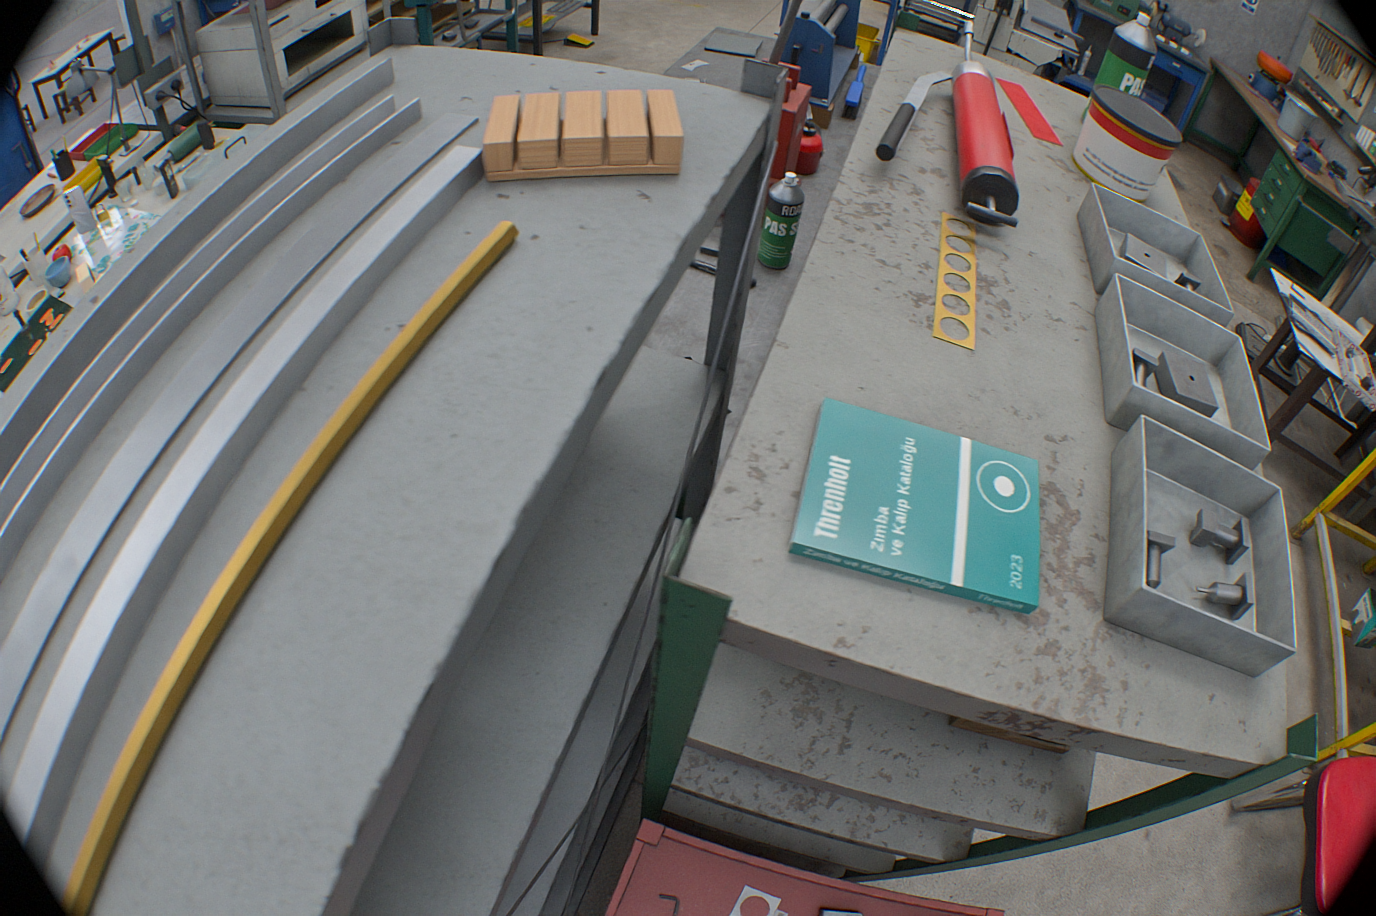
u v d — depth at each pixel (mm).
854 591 368
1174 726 323
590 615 598
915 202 599
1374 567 1970
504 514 276
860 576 374
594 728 858
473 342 329
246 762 201
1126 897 1347
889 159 598
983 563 370
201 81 1911
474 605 255
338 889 186
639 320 352
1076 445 444
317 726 215
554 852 638
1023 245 582
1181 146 4383
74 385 270
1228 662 341
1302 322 1874
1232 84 3455
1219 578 384
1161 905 1317
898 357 475
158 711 194
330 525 264
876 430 419
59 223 1389
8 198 2385
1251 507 408
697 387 760
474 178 406
